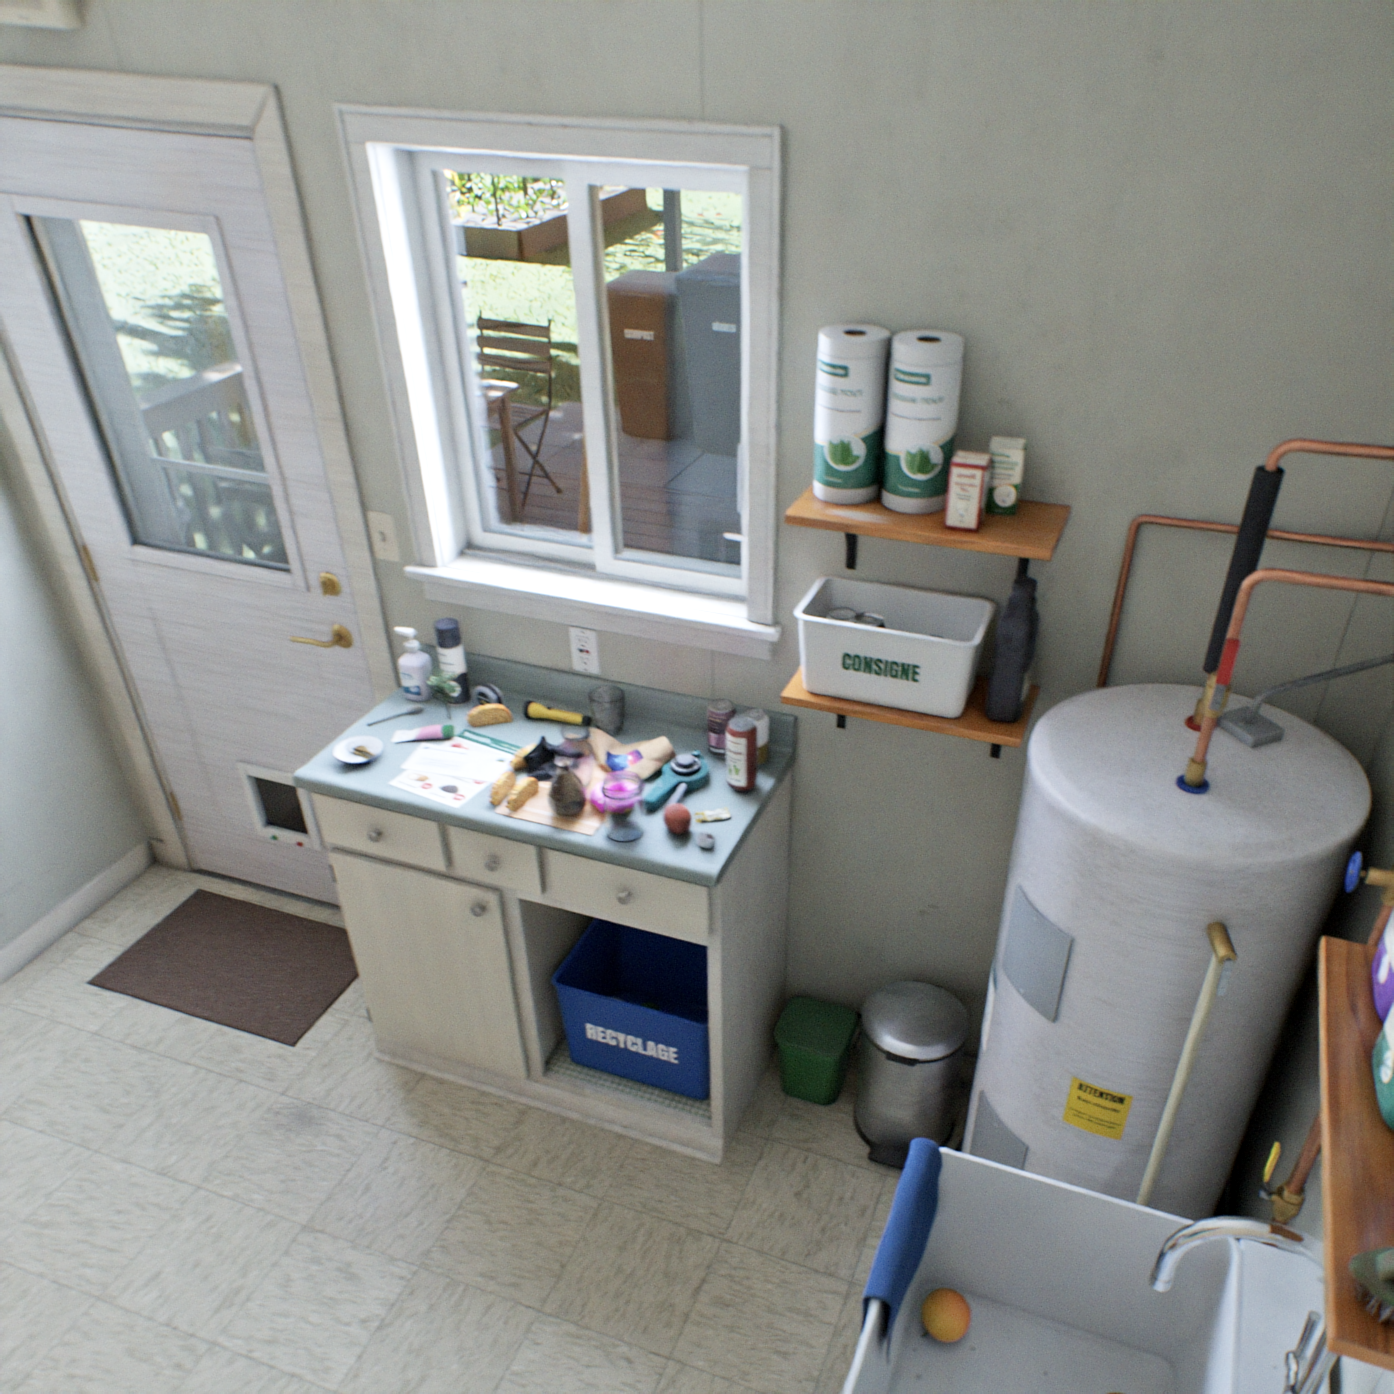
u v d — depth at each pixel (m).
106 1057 3.193
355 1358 2.510
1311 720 2.248
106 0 2.329
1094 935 2.001
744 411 2.393
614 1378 2.469
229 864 3.753
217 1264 2.691
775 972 3.010
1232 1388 1.552
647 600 2.636
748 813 2.508
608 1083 2.972
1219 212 1.860
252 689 3.269
